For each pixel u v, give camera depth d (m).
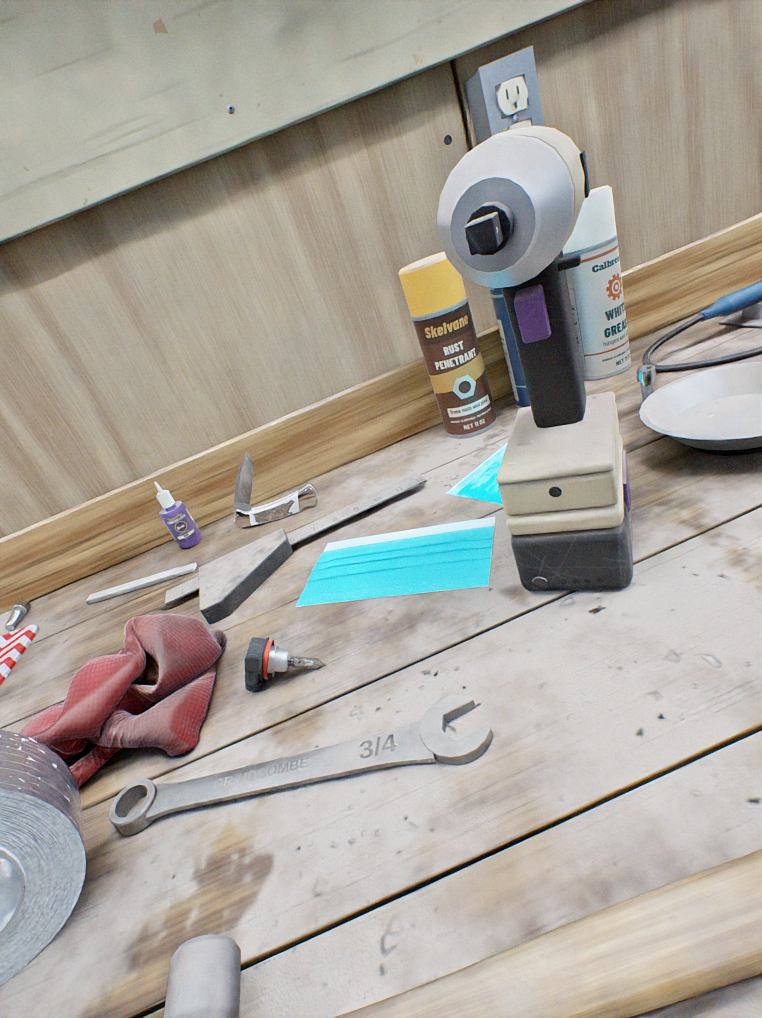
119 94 0.523
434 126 0.607
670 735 0.270
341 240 0.637
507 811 0.267
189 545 0.675
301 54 0.540
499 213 0.234
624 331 0.648
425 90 0.591
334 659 0.408
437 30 0.555
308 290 0.652
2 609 0.711
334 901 0.260
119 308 0.617
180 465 0.681
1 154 0.523
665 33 0.618
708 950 0.182
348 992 0.227
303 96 0.554
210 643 0.430
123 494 0.681
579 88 0.622
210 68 0.529
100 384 0.647
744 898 0.188
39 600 0.709
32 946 0.287
